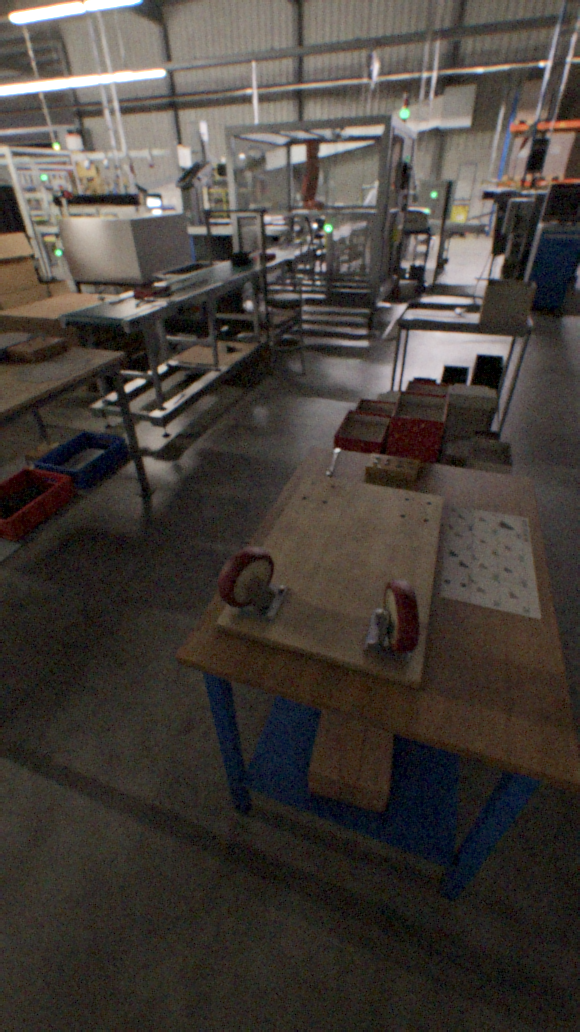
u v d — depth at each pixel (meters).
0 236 4.583
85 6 6.362
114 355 2.257
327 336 5.536
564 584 2.059
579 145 13.843
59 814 1.342
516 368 2.507
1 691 1.679
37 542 2.391
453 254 11.573
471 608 0.931
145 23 15.762
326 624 0.875
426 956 1.078
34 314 4.057
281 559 1.031
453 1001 1.018
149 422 3.598
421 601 0.918
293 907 1.157
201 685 1.680
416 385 1.931
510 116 13.776
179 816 1.331
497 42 13.210
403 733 0.736
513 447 3.127
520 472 2.857
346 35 14.235
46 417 3.723
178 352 5.129
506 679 0.796
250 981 1.051
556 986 1.033
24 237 4.819
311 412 3.686
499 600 0.946
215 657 0.847
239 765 1.160
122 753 1.484
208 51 15.635
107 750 1.493
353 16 13.915
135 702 1.630
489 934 1.107
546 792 1.361
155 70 10.685
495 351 4.899
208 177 9.382
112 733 1.539
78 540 2.397
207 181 9.375
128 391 3.620
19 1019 1.010
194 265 5.454
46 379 1.982
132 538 2.401
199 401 3.931
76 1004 1.027
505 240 8.057
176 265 5.423
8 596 2.074
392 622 0.763
